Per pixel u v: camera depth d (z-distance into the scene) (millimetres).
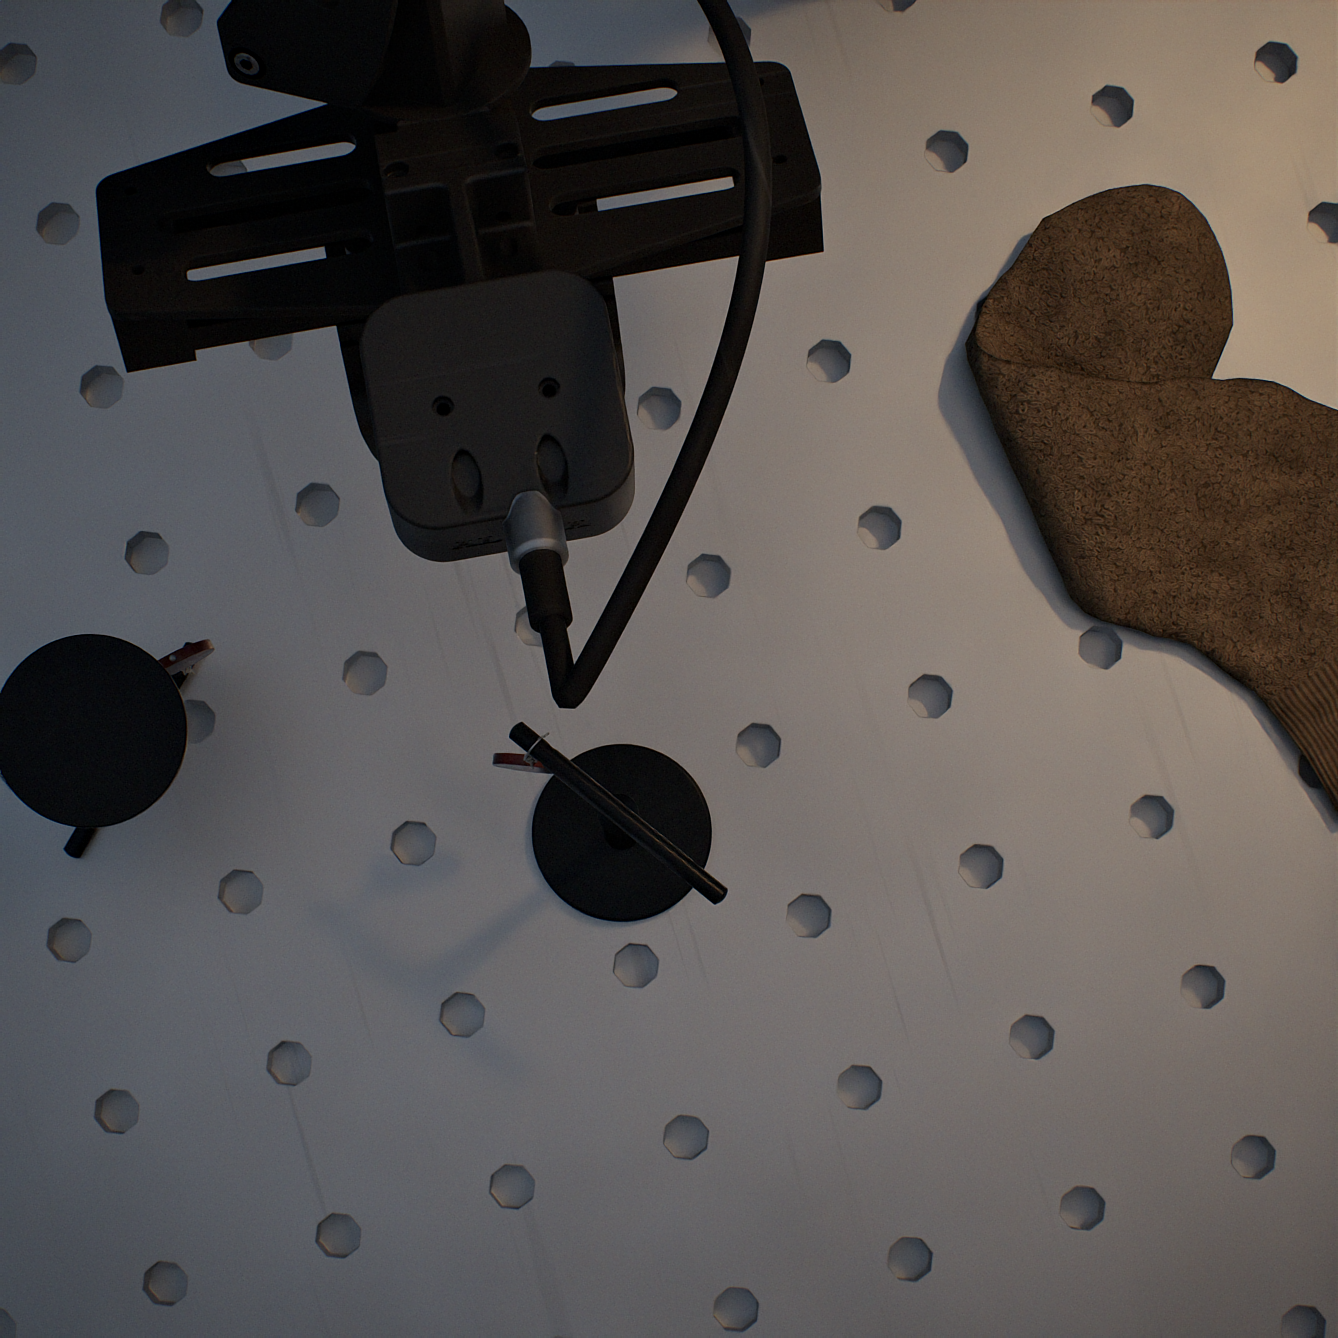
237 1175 952
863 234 983
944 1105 955
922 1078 956
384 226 715
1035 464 954
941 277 982
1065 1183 953
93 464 974
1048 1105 955
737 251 731
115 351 978
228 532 972
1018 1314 948
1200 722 968
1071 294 967
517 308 647
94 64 988
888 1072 956
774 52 989
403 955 959
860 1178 953
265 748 965
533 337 646
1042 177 986
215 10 990
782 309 981
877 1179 953
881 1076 956
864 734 967
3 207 983
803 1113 955
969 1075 956
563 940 960
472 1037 956
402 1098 954
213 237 717
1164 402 956
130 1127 965
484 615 970
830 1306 948
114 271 713
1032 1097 955
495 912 960
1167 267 969
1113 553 954
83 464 974
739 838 963
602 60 989
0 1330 958
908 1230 951
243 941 959
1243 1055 957
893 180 985
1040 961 960
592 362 645
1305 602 962
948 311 981
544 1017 957
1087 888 962
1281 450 964
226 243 716
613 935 960
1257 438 962
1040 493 956
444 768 965
